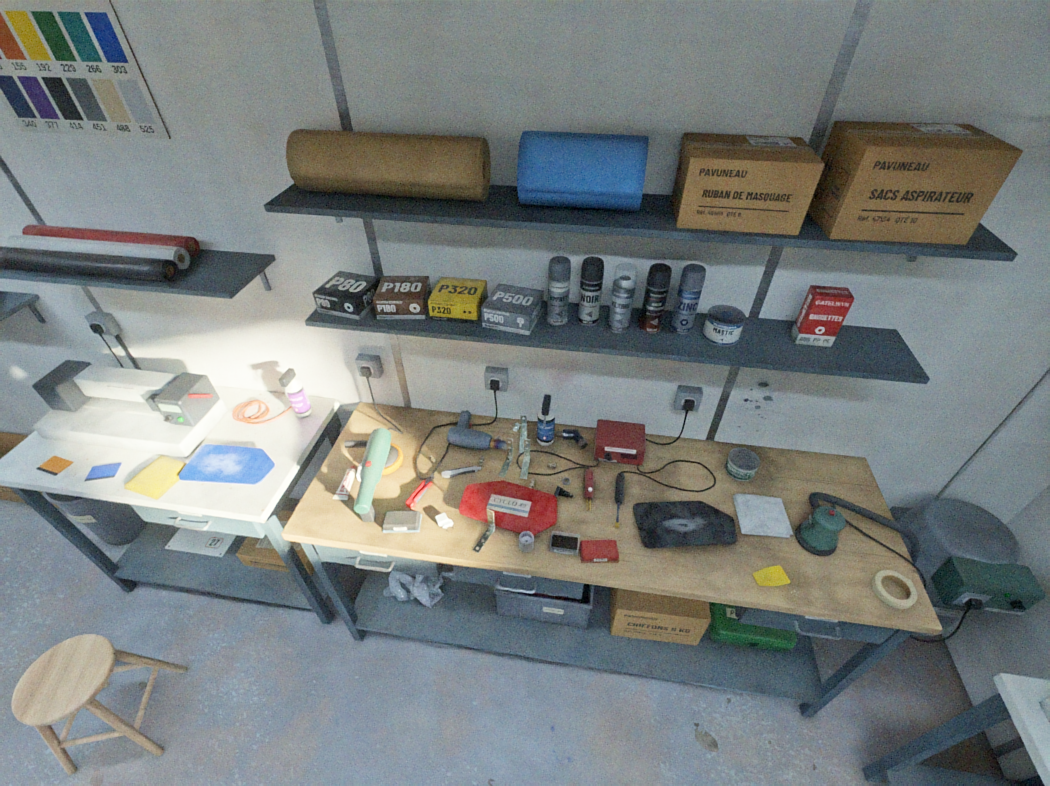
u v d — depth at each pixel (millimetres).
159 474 1807
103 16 1292
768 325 1544
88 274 1569
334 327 1559
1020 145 1179
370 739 1991
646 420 1942
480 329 1528
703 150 1140
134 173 1582
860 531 1649
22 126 1526
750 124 1236
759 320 1564
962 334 1511
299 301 1819
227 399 2129
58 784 1885
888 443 1832
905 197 1089
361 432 1986
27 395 2469
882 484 1973
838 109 1188
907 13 1058
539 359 1825
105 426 1912
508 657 2219
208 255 1693
